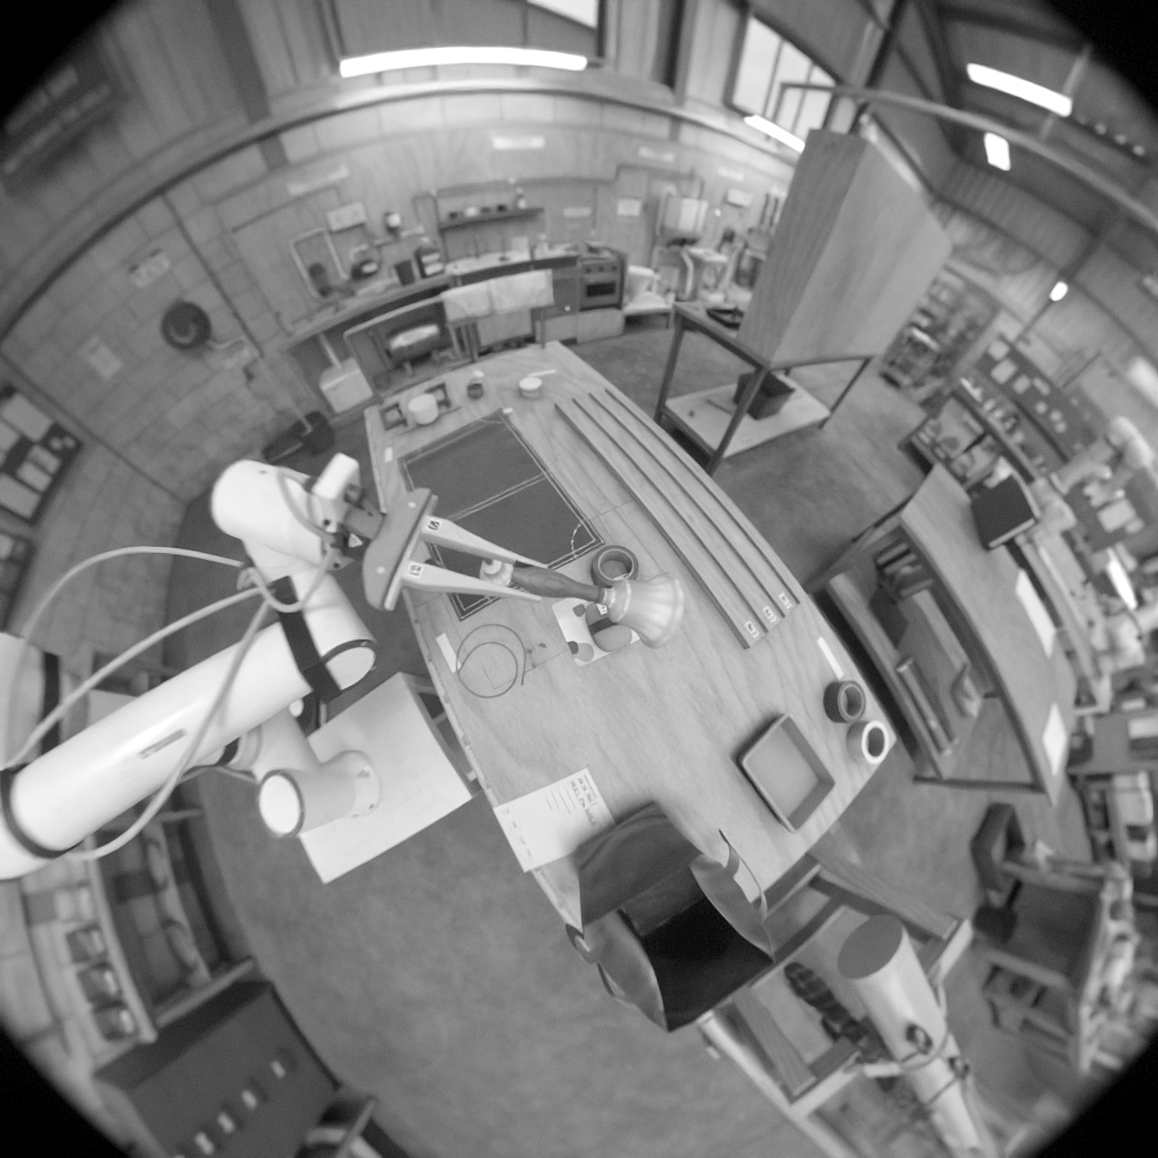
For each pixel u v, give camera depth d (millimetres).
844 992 559
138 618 1072
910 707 1060
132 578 1085
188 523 1716
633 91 902
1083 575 840
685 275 2775
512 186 1410
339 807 372
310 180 748
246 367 1458
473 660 623
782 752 541
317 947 667
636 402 2218
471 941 818
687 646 646
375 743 527
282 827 277
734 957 255
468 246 1715
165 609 1343
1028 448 1248
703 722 578
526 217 1683
